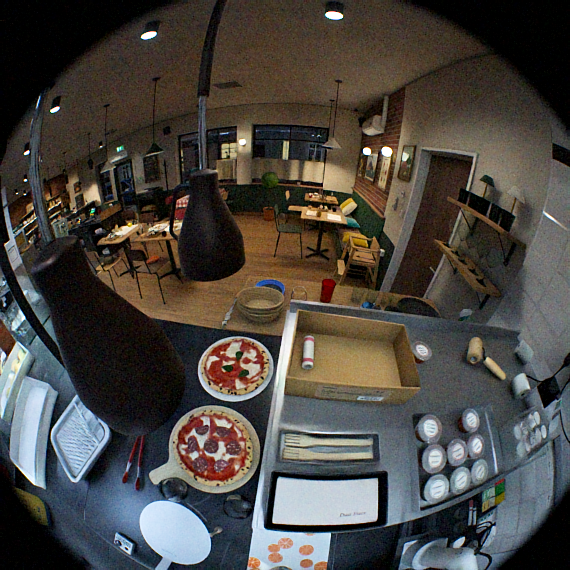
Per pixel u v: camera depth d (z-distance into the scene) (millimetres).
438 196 1371
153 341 214
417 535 294
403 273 2135
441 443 305
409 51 456
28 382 440
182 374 268
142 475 447
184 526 346
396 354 480
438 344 522
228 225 429
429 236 1590
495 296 704
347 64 1061
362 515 198
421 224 1723
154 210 5039
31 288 1973
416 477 247
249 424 672
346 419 368
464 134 713
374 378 436
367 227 3175
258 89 2166
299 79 1709
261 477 277
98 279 156
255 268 3147
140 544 215
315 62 1128
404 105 1399
